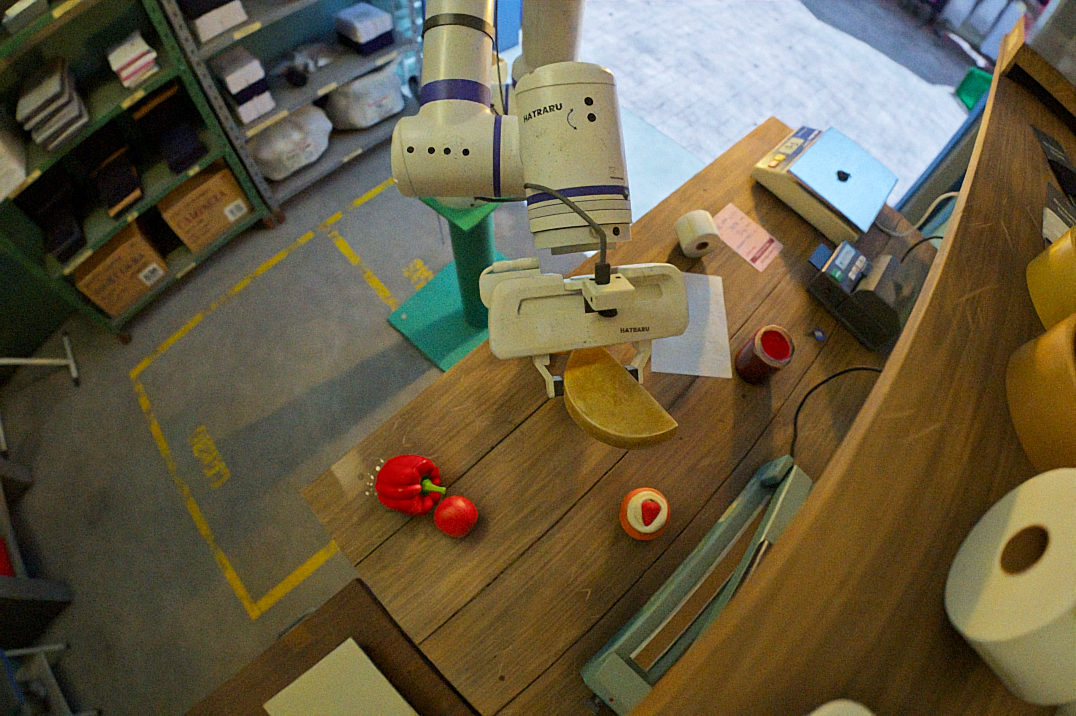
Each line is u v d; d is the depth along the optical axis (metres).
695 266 0.885
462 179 0.521
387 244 1.959
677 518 0.681
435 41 0.491
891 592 0.157
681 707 0.141
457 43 0.487
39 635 1.116
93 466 1.462
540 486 0.699
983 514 0.170
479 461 0.713
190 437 1.553
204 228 1.726
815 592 0.159
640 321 0.455
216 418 1.594
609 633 0.605
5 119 0.934
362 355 1.733
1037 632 0.090
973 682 0.133
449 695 0.651
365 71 1.757
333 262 1.913
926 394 0.199
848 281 0.794
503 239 1.984
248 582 1.346
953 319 0.220
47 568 1.248
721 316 0.837
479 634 0.600
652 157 2.247
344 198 2.072
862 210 0.856
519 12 2.463
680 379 0.782
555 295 0.443
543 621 0.611
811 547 0.168
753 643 0.151
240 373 1.679
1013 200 0.280
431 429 0.732
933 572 0.159
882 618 0.152
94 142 1.291
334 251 1.938
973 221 0.260
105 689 1.084
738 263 0.894
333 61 1.758
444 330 1.774
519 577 0.639
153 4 0.967
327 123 1.919
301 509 1.473
